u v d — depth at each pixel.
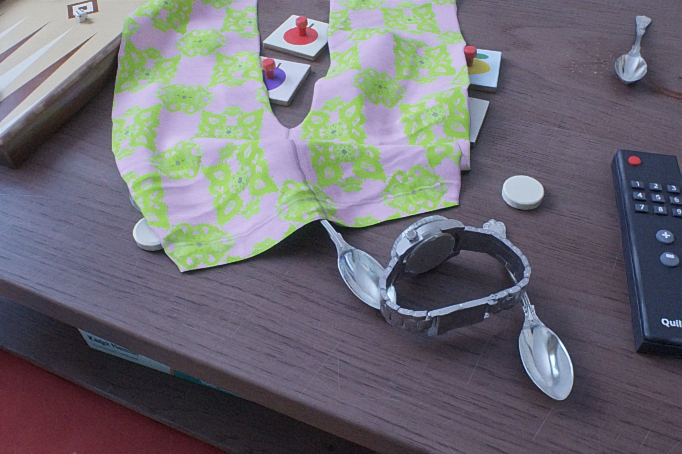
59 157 0.504
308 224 0.449
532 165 0.486
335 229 0.445
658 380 0.361
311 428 0.655
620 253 0.425
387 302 0.366
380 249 0.432
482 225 0.445
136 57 0.578
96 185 0.481
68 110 0.532
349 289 0.410
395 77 0.550
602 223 0.444
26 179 0.487
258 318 0.396
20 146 0.493
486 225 0.442
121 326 0.394
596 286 0.407
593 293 0.404
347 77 0.527
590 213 0.451
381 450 0.359
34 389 0.834
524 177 0.466
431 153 0.472
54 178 0.487
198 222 0.447
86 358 0.716
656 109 0.531
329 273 0.419
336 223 0.439
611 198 0.461
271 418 0.663
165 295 0.409
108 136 0.521
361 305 0.401
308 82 0.566
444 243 0.396
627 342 0.378
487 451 0.335
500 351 0.376
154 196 0.455
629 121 0.521
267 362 0.375
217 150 0.473
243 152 0.461
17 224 0.455
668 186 0.439
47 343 0.730
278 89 0.548
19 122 0.489
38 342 0.731
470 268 0.419
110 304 0.405
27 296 0.420
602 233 0.438
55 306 0.411
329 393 0.360
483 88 0.550
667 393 0.355
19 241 0.443
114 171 0.491
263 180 0.441
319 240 0.439
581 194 0.464
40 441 0.784
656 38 0.608
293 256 0.429
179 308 0.402
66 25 0.634
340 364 0.373
